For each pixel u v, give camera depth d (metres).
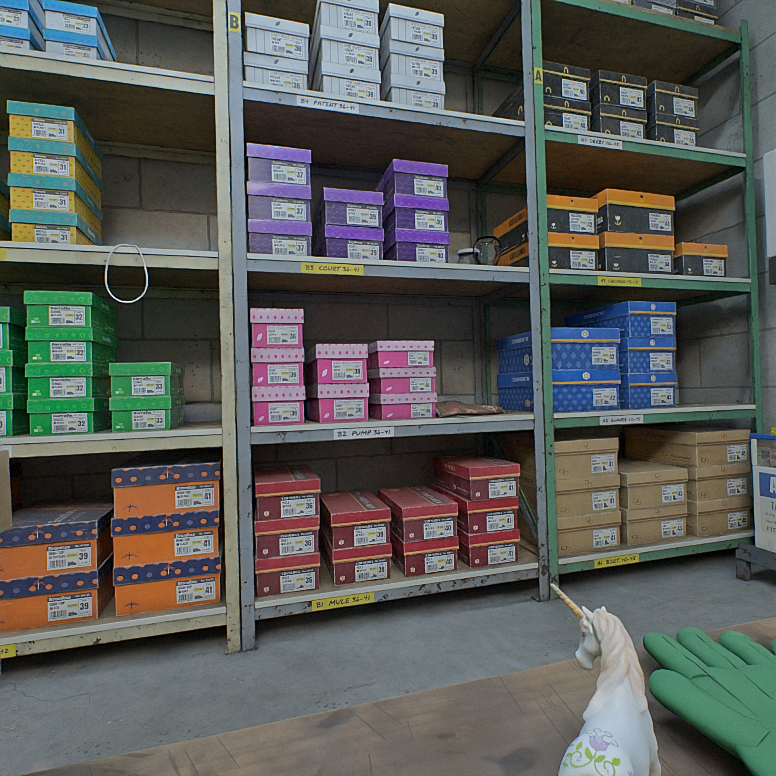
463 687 0.366
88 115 1.327
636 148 1.558
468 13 1.566
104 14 1.497
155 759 0.301
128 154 1.496
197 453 1.418
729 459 1.659
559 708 0.339
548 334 1.450
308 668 1.113
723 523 1.654
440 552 1.368
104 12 1.486
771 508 1.470
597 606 1.386
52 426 1.110
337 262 1.277
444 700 0.351
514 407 1.683
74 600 1.122
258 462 1.596
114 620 1.126
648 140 1.568
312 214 1.662
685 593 1.456
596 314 1.695
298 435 1.243
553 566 1.439
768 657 0.337
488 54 1.730
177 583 1.183
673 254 1.659
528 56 1.451
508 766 0.288
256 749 0.307
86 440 1.112
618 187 1.908
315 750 0.305
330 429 1.266
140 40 1.523
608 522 1.520
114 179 1.495
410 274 1.336
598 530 1.512
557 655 1.139
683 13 1.688
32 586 1.097
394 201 1.350
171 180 1.540
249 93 1.227
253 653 1.184
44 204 1.122
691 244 1.632
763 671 0.320
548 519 1.437
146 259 1.153
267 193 1.255
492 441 1.741
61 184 1.130
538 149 1.454
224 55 1.209
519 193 1.874
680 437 1.675
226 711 0.969
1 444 1.062
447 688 0.365
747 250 1.717
